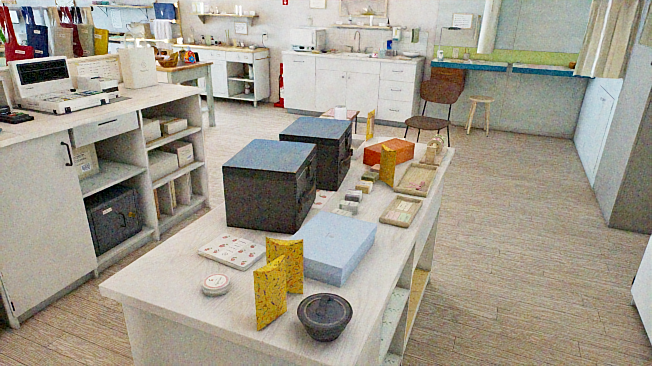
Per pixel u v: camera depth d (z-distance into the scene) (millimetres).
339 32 5842
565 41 4866
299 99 5860
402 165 1912
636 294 2228
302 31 5623
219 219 1406
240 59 6091
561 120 5168
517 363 1930
